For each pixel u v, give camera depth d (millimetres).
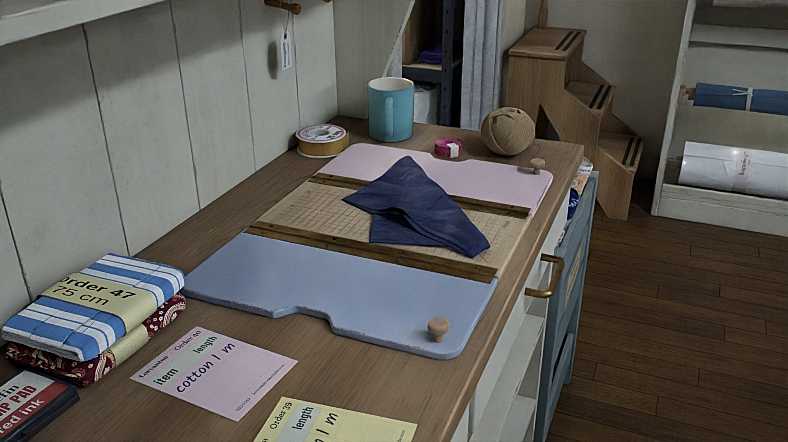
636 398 1935
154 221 930
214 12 972
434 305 788
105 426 641
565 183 1098
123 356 711
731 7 2798
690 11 2520
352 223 960
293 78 1195
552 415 1743
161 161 923
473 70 2817
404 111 1228
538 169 1096
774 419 1865
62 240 793
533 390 1465
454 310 780
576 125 2761
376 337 739
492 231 939
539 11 3004
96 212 833
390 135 1211
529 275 998
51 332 681
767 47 2809
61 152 771
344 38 1301
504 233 934
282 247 904
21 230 740
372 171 1114
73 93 772
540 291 978
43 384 664
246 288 820
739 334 2186
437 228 932
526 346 1302
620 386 1978
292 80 1193
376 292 812
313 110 1279
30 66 717
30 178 739
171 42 902
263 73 1108
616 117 3105
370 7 1257
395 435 628
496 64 2778
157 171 919
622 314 2280
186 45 930
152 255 907
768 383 1989
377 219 963
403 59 2942
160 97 900
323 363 717
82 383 681
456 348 721
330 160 1179
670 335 2182
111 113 828
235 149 1073
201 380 693
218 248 922
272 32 1112
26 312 709
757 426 1843
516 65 2751
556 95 2742
